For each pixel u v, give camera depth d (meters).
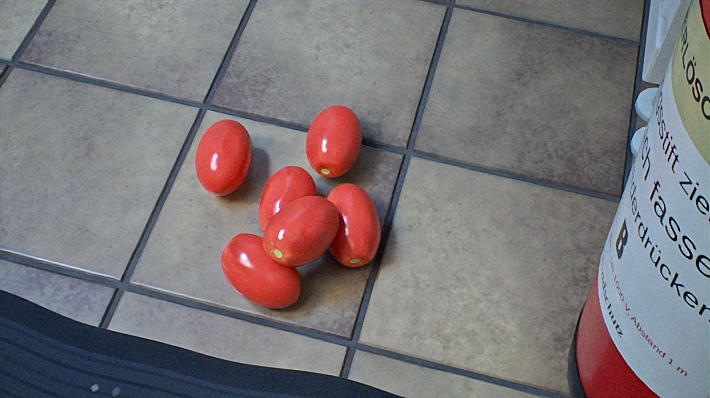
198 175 0.799
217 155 0.789
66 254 0.787
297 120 0.874
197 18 0.946
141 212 0.812
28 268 0.778
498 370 0.737
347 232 0.755
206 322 0.754
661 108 0.369
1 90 0.886
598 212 0.825
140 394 0.712
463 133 0.871
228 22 0.944
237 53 0.920
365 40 0.935
